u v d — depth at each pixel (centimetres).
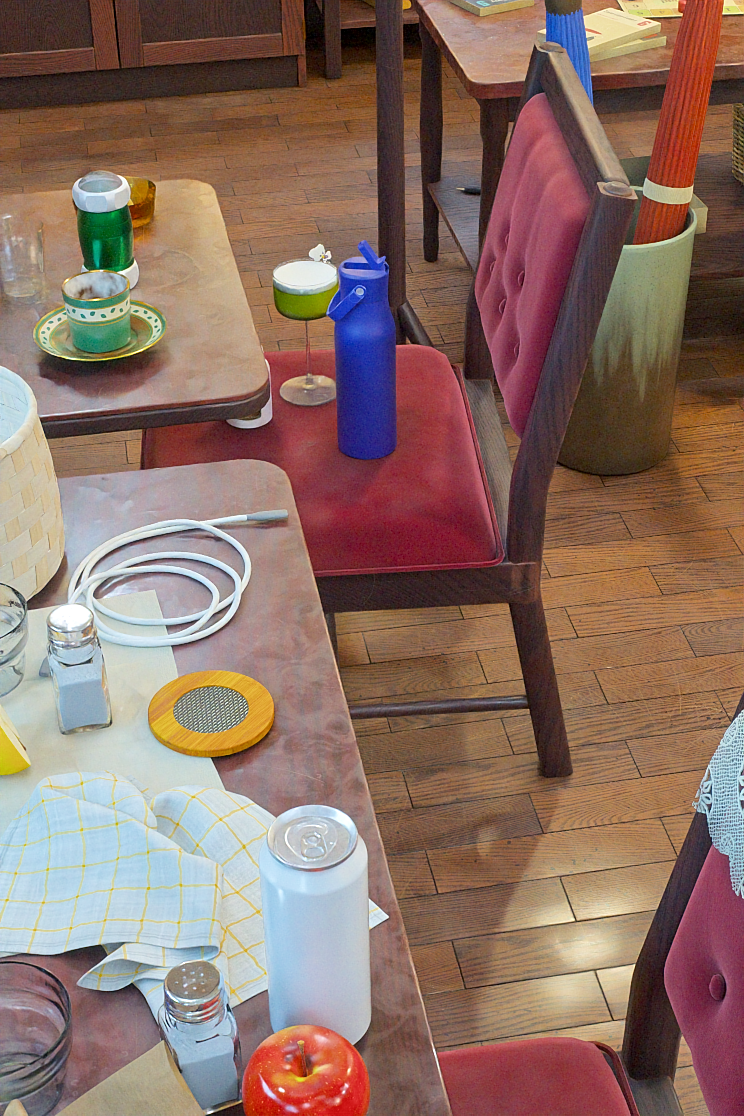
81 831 128.0
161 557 160.6
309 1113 104.3
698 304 340.1
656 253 267.3
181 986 106.5
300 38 430.5
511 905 212.5
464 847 220.7
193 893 122.9
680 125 266.7
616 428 284.6
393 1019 117.0
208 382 187.5
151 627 152.3
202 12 423.5
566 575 267.9
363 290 205.7
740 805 124.3
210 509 167.4
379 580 211.0
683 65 263.0
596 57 288.7
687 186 272.1
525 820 224.4
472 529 210.0
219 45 428.0
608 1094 141.8
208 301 202.9
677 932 135.7
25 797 135.0
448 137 411.2
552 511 282.2
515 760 233.8
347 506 210.6
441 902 213.1
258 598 155.7
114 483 171.5
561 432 201.4
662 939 140.6
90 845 127.7
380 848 130.0
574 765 232.8
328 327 334.8
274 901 107.2
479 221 300.2
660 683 246.4
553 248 196.9
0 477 147.6
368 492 212.4
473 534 210.0
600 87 285.4
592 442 286.9
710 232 326.5
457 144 407.6
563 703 243.2
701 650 252.3
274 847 107.6
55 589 157.3
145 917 122.6
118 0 417.8
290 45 431.1
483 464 229.3
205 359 191.6
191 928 121.2
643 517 280.4
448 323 335.4
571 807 226.3
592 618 258.9
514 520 207.9
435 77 335.4
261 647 149.9
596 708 242.2
